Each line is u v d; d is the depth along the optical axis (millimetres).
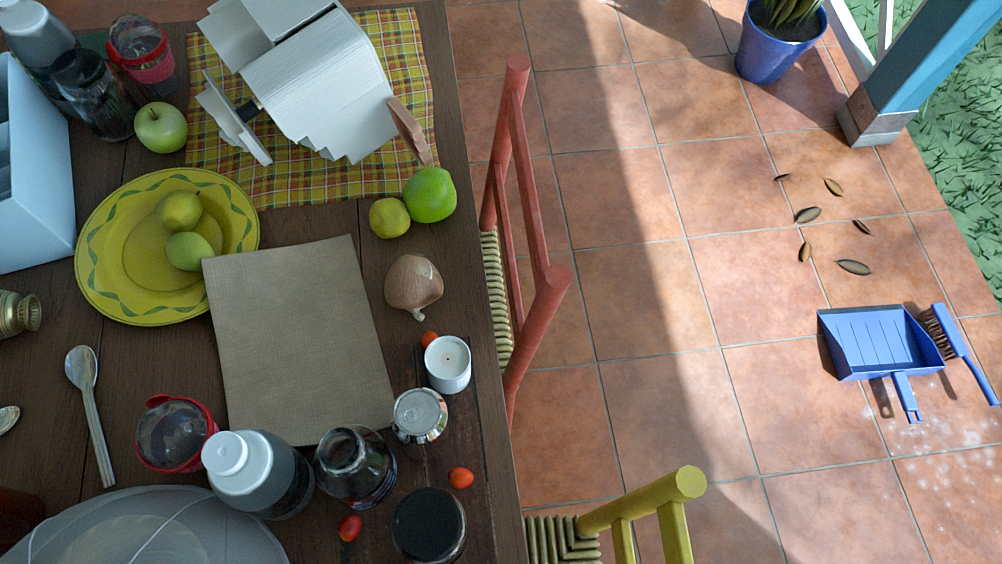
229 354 879
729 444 1587
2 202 814
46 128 967
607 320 1726
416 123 881
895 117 1872
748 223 1863
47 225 880
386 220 915
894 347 1700
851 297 1765
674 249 1822
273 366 874
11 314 853
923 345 1684
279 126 829
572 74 2100
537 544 1065
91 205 986
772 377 1663
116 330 899
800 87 2089
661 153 1968
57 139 993
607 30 2188
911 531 1505
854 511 1522
